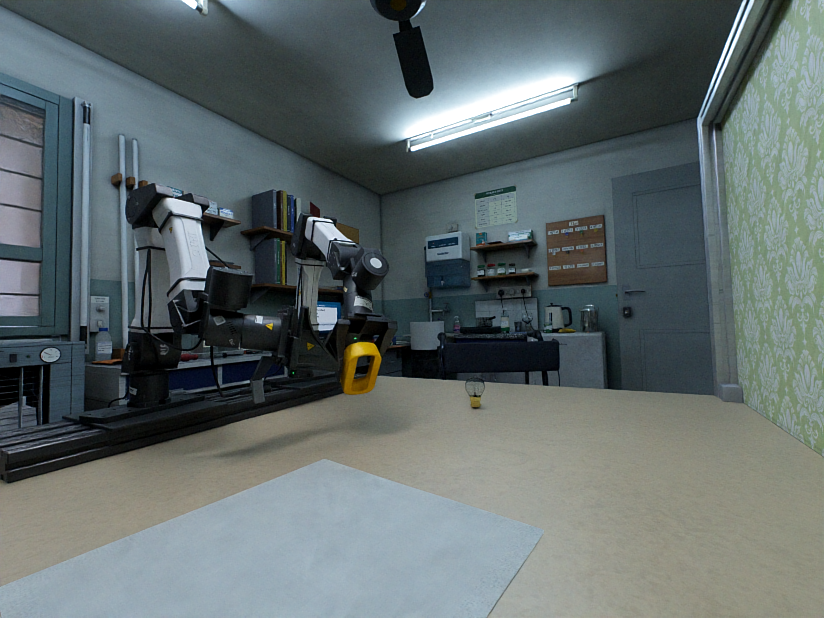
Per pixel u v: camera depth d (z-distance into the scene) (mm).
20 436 563
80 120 1827
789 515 361
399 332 3969
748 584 270
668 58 2072
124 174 1967
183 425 687
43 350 1322
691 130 2713
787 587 266
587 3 1698
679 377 2603
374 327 685
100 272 1902
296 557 313
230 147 2572
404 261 3960
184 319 565
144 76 2111
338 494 428
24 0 1610
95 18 1712
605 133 2892
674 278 2634
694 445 564
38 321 1671
